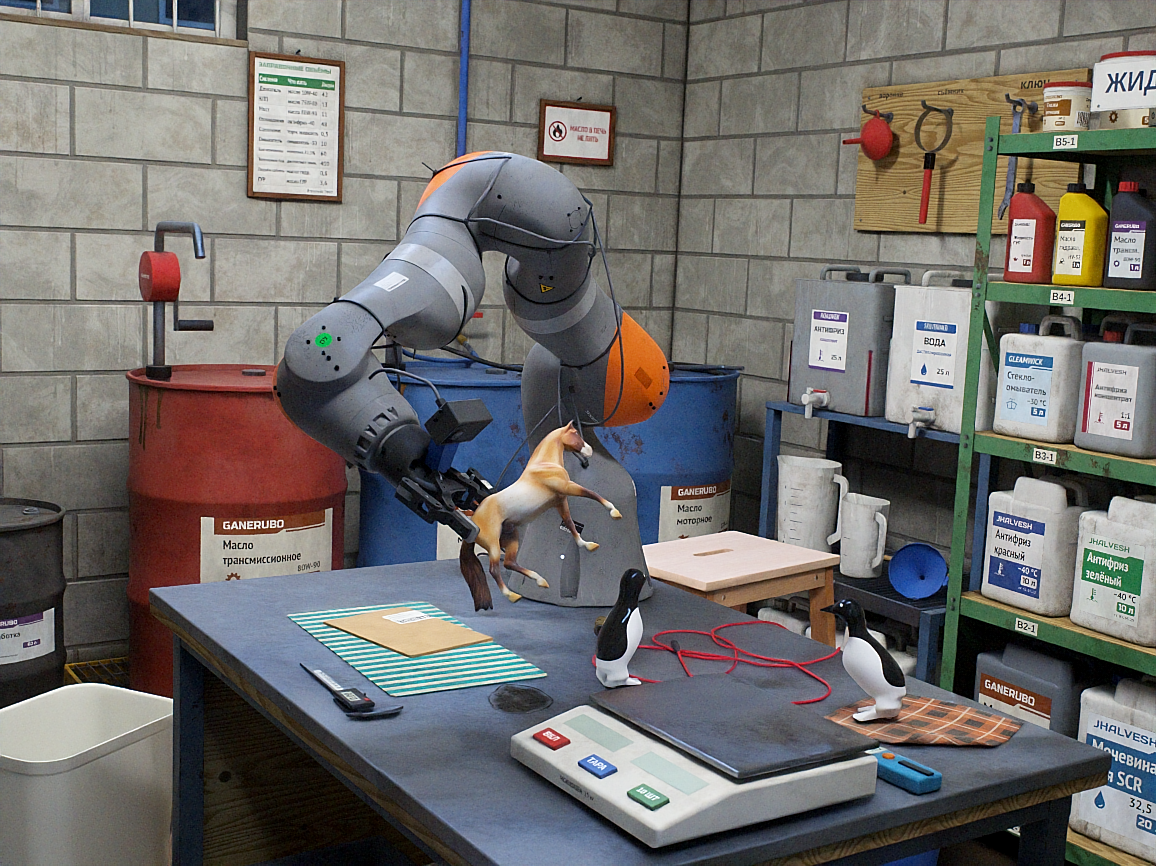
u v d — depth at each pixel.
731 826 1.388
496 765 1.558
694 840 1.385
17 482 3.945
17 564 3.448
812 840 1.424
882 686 1.735
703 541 3.617
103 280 3.995
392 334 1.823
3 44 3.768
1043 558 3.242
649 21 4.865
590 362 2.157
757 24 4.646
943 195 3.979
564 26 4.687
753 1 4.660
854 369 3.942
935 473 4.072
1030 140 3.193
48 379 3.952
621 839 1.380
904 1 4.099
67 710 2.853
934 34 4.009
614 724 1.553
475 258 1.856
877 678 1.734
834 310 3.999
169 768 2.742
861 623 1.751
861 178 4.246
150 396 3.566
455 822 1.403
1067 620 3.235
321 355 1.678
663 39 4.913
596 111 4.788
